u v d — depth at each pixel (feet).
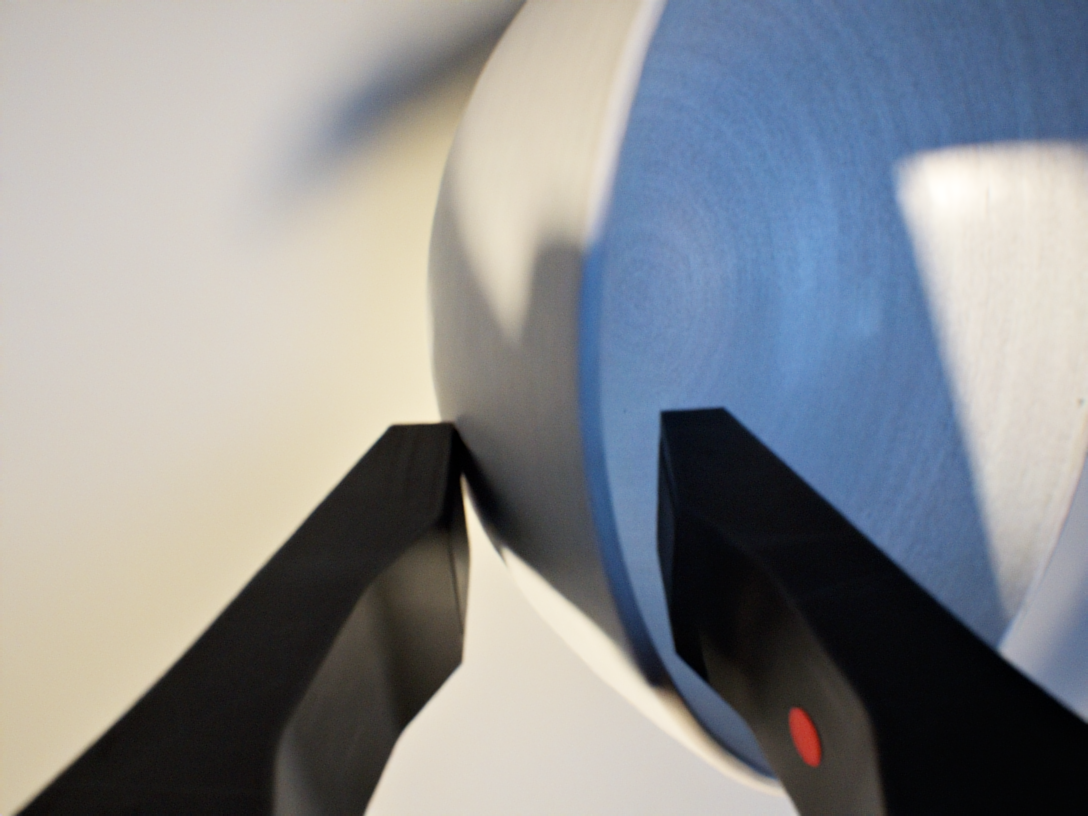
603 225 0.284
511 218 0.321
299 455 0.482
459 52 0.512
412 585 0.332
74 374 0.405
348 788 0.307
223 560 0.463
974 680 0.259
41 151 0.384
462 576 0.385
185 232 0.428
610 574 0.310
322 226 0.472
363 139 0.481
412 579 0.331
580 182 0.287
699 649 0.360
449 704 0.574
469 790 0.595
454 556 0.361
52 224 0.391
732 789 0.800
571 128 0.296
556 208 0.297
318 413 0.486
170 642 0.451
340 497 0.349
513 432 0.332
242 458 0.462
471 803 0.598
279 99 0.448
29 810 0.239
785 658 0.300
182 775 0.246
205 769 0.247
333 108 0.467
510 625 0.599
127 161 0.407
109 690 0.434
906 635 0.275
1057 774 0.232
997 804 0.226
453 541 0.360
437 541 0.339
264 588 0.307
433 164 0.511
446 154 0.516
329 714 0.287
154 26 0.406
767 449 0.361
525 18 0.370
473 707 0.588
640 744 0.706
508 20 0.531
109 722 0.436
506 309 0.323
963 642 0.271
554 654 0.630
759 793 0.830
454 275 0.365
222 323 0.445
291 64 0.450
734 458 0.357
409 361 0.519
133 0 0.399
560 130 0.302
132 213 0.411
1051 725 0.245
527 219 0.311
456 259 0.363
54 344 0.398
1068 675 1.348
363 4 0.470
